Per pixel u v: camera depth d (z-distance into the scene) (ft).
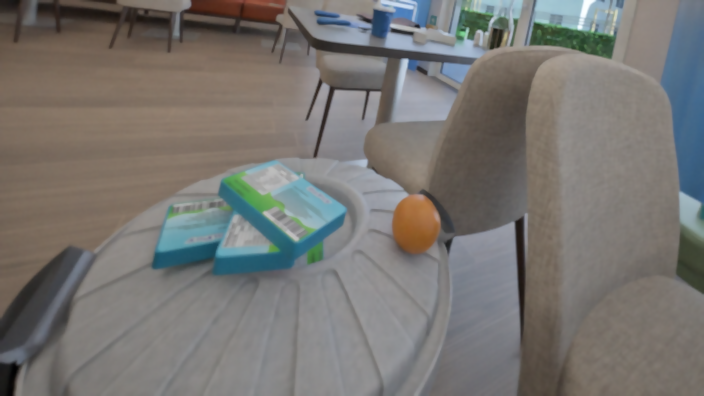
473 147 2.064
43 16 9.959
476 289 3.220
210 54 9.560
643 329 1.475
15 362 0.893
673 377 1.278
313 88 8.385
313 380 0.862
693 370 1.323
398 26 4.742
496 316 2.970
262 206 1.133
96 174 3.725
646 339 1.426
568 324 1.316
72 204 3.243
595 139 1.694
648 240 1.856
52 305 0.959
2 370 0.826
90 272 1.049
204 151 4.612
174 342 0.866
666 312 1.600
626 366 1.289
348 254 1.216
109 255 1.120
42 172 3.586
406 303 1.146
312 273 1.106
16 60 6.369
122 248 1.145
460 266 3.471
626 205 1.787
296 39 14.865
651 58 5.885
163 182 3.819
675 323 1.543
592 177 1.603
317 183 1.633
